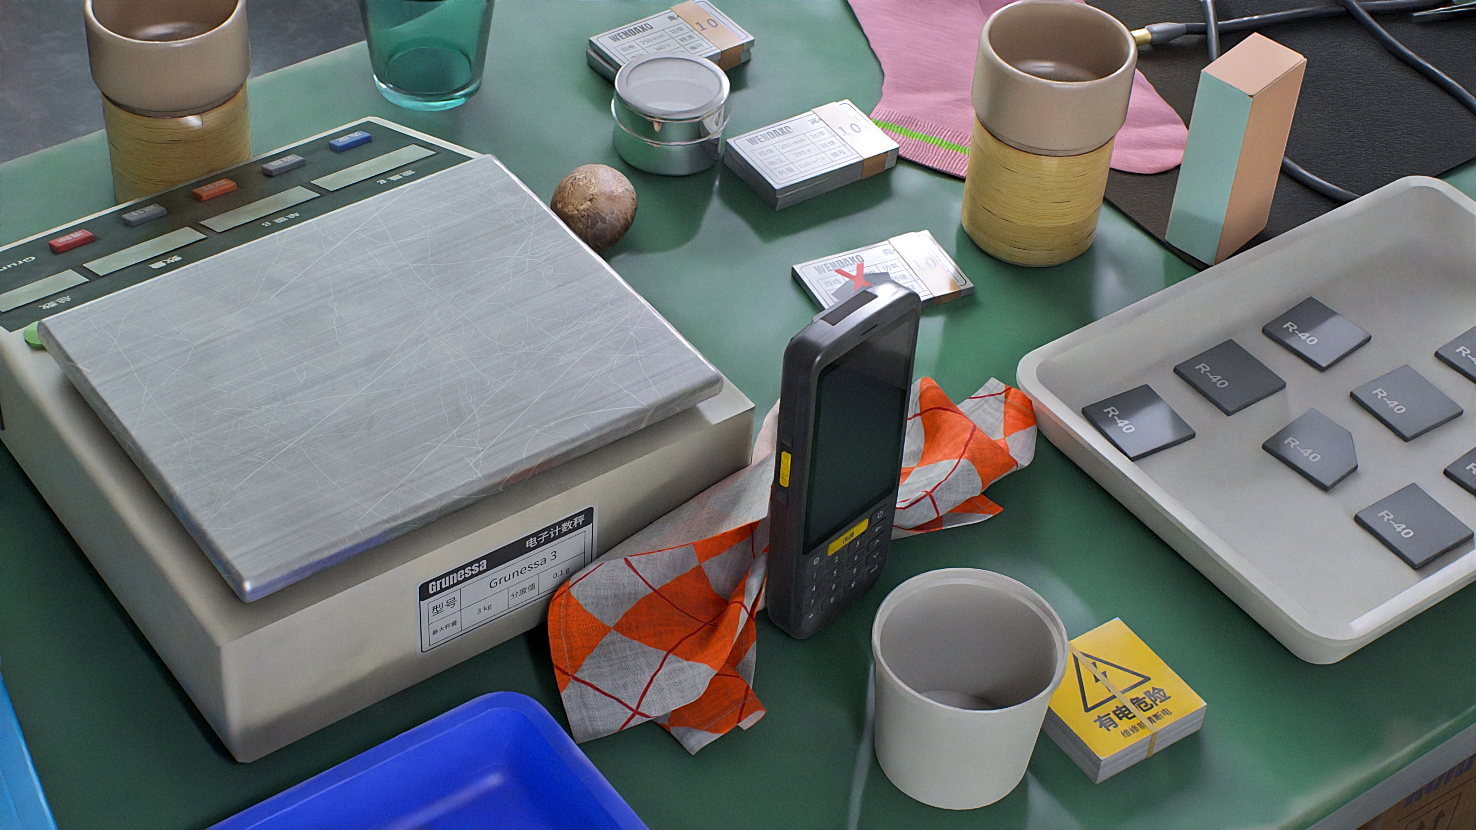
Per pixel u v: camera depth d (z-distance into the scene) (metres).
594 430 1.055
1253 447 1.222
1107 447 1.170
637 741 1.069
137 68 1.227
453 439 1.045
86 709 1.064
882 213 1.348
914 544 1.166
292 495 1.016
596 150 1.375
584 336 1.098
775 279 1.302
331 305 1.104
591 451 1.071
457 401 1.063
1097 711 1.075
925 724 1.016
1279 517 1.187
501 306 1.110
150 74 1.228
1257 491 1.200
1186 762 1.078
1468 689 1.119
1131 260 1.331
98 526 1.066
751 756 1.067
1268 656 1.127
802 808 1.048
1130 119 1.416
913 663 1.081
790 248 1.321
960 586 1.060
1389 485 1.208
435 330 1.095
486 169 1.182
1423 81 1.466
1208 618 1.142
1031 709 1.008
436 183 1.172
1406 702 1.111
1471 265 1.329
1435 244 1.344
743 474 1.090
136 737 1.055
